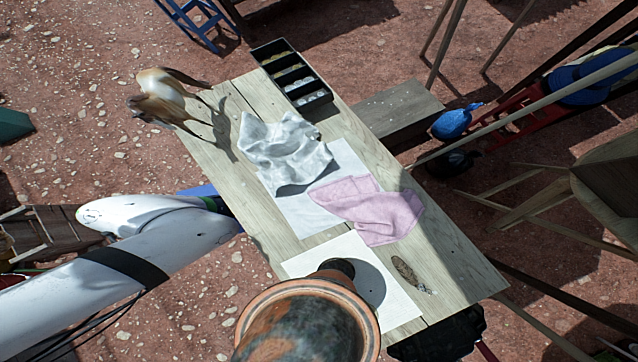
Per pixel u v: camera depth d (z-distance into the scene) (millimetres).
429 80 1039
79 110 1310
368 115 905
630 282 1022
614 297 1015
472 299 315
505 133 1172
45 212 1033
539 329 483
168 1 1013
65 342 183
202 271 1120
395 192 329
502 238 1081
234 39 1348
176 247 270
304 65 332
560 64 1227
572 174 425
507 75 1233
